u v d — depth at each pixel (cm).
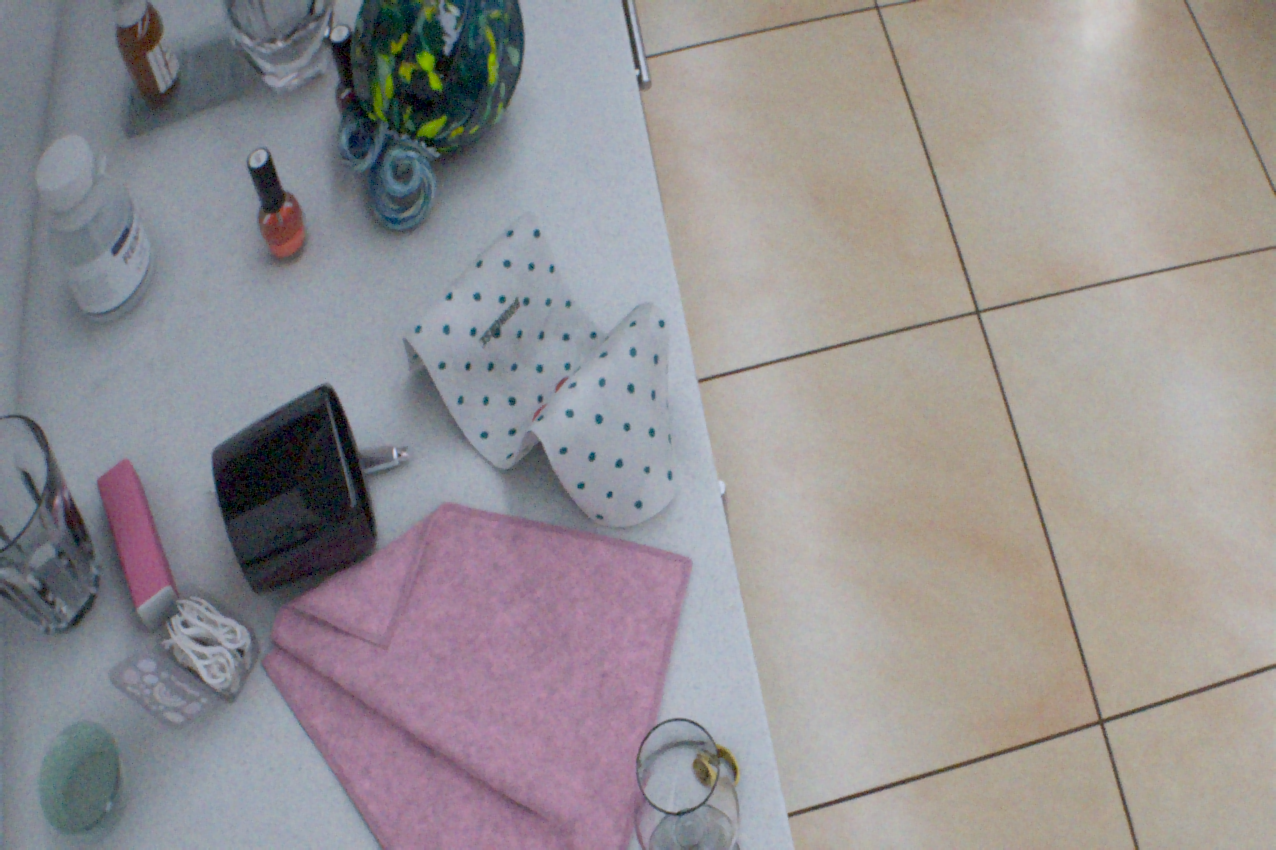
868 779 174.1
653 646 80.7
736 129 214.1
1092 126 214.3
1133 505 188.3
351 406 87.6
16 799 77.3
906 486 189.6
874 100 216.2
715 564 83.0
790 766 174.8
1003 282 202.5
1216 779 173.3
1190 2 226.0
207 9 102.8
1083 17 223.9
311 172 95.3
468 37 86.5
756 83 217.8
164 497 85.3
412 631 80.8
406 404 87.5
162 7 103.4
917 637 181.2
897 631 181.6
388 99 87.2
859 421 193.6
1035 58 220.0
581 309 90.1
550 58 98.8
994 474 190.3
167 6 103.4
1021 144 212.7
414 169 89.1
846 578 184.5
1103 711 177.1
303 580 82.8
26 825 76.6
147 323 90.7
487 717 78.8
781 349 198.2
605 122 96.3
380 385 88.1
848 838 171.2
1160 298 201.5
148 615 80.2
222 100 98.6
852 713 177.4
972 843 170.8
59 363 89.7
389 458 84.8
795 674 179.5
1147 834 170.8
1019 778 173.9
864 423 193.4
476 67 87.5
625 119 96.3
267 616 81.9
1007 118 214.8
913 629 181.7
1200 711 176.9
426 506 84.7
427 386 88.0
